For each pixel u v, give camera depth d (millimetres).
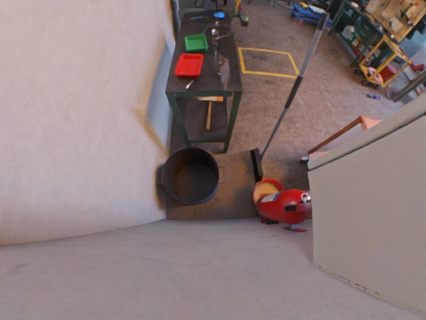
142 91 816
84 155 402
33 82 199
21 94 176
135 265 231
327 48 2096
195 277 207
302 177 1388
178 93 655
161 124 1205
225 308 126
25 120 196
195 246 401
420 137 64
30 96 199
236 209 1307
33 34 158
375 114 1669
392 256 78
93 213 427
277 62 1864
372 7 1296
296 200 516
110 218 521
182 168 1384
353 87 1807
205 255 321
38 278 101
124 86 617
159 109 1141
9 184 161
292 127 1548
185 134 1054
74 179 357
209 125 1171
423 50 1910
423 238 53
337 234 162
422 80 1121
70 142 342
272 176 1392
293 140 1503
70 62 295
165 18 1036
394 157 91
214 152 1458
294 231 520
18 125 180
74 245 263
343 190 161
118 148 607
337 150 174
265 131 1528
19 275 86
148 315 105
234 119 875
